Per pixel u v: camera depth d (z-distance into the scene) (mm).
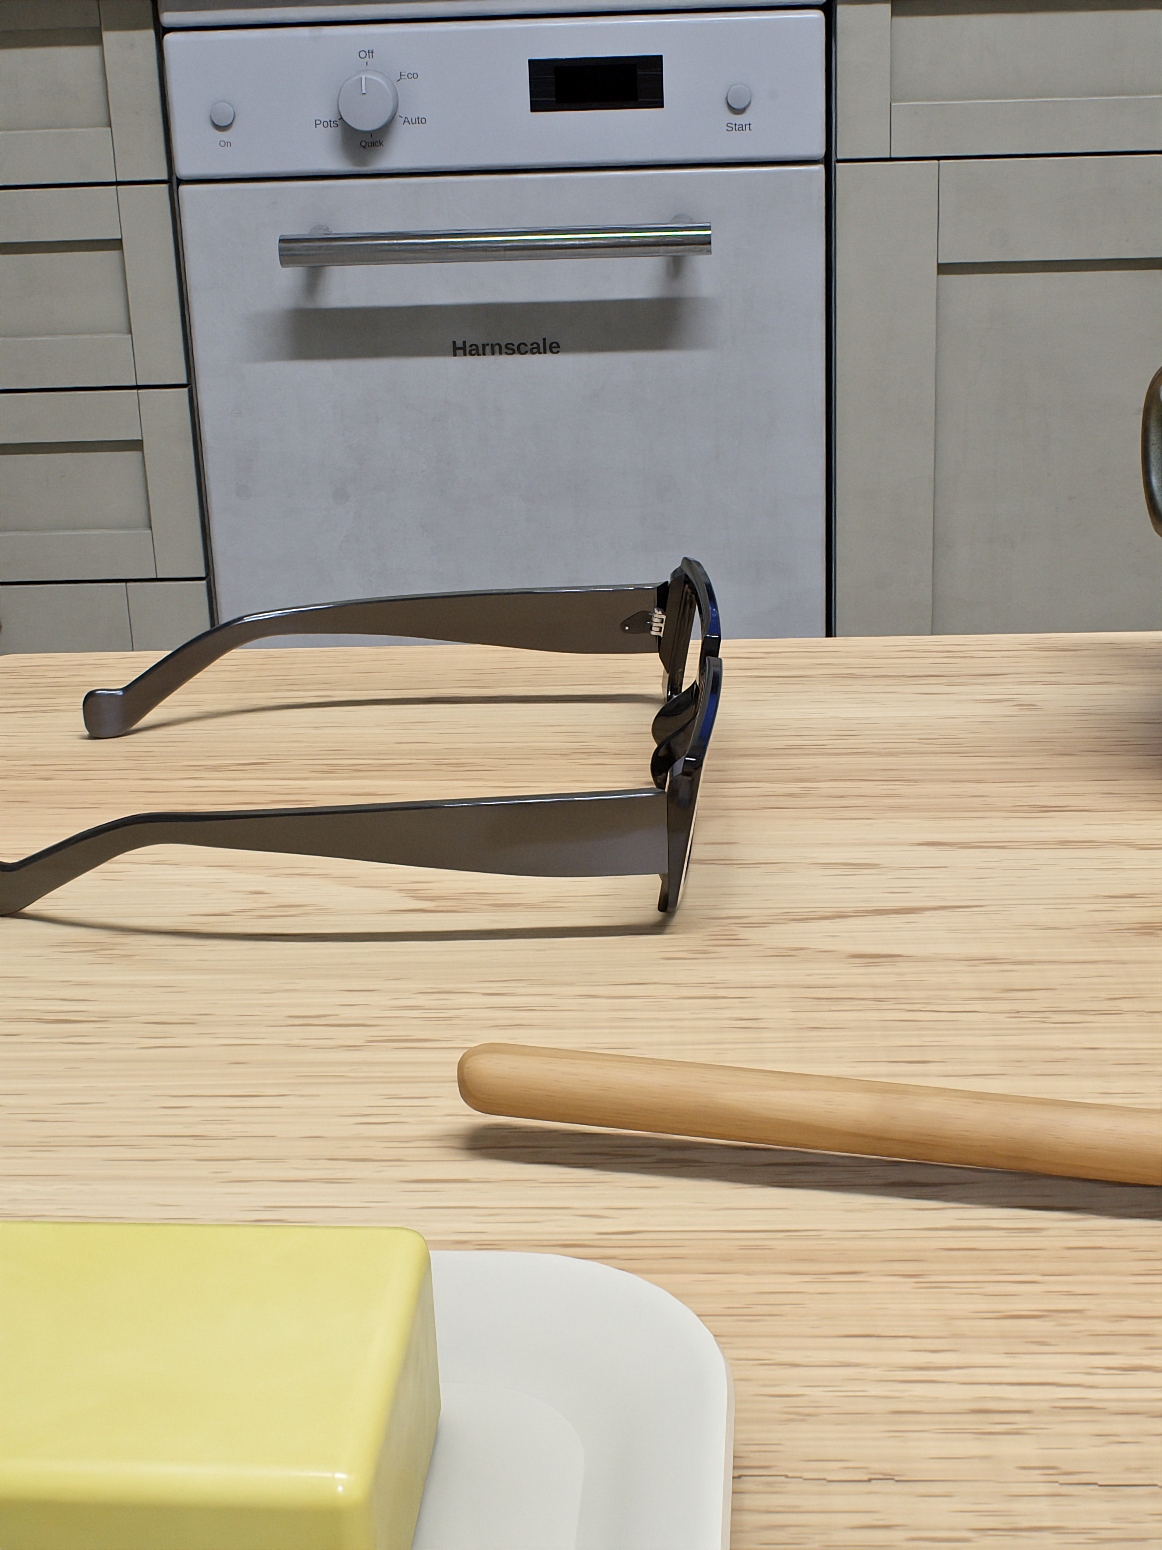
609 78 1626
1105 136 1641
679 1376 331
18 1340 301
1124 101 1632
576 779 568
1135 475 1734
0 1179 411
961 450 1734
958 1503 325
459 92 1635
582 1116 404
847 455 1731
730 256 1671
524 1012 461
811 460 1721
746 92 1622
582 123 1638
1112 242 1667
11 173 1684
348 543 1760
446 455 1732
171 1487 276
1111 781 555
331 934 496
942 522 1754
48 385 1739
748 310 1684
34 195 1689
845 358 1705
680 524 1743
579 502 1740
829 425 1787
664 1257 382
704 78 1624
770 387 1703
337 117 1644
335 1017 462
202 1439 282
